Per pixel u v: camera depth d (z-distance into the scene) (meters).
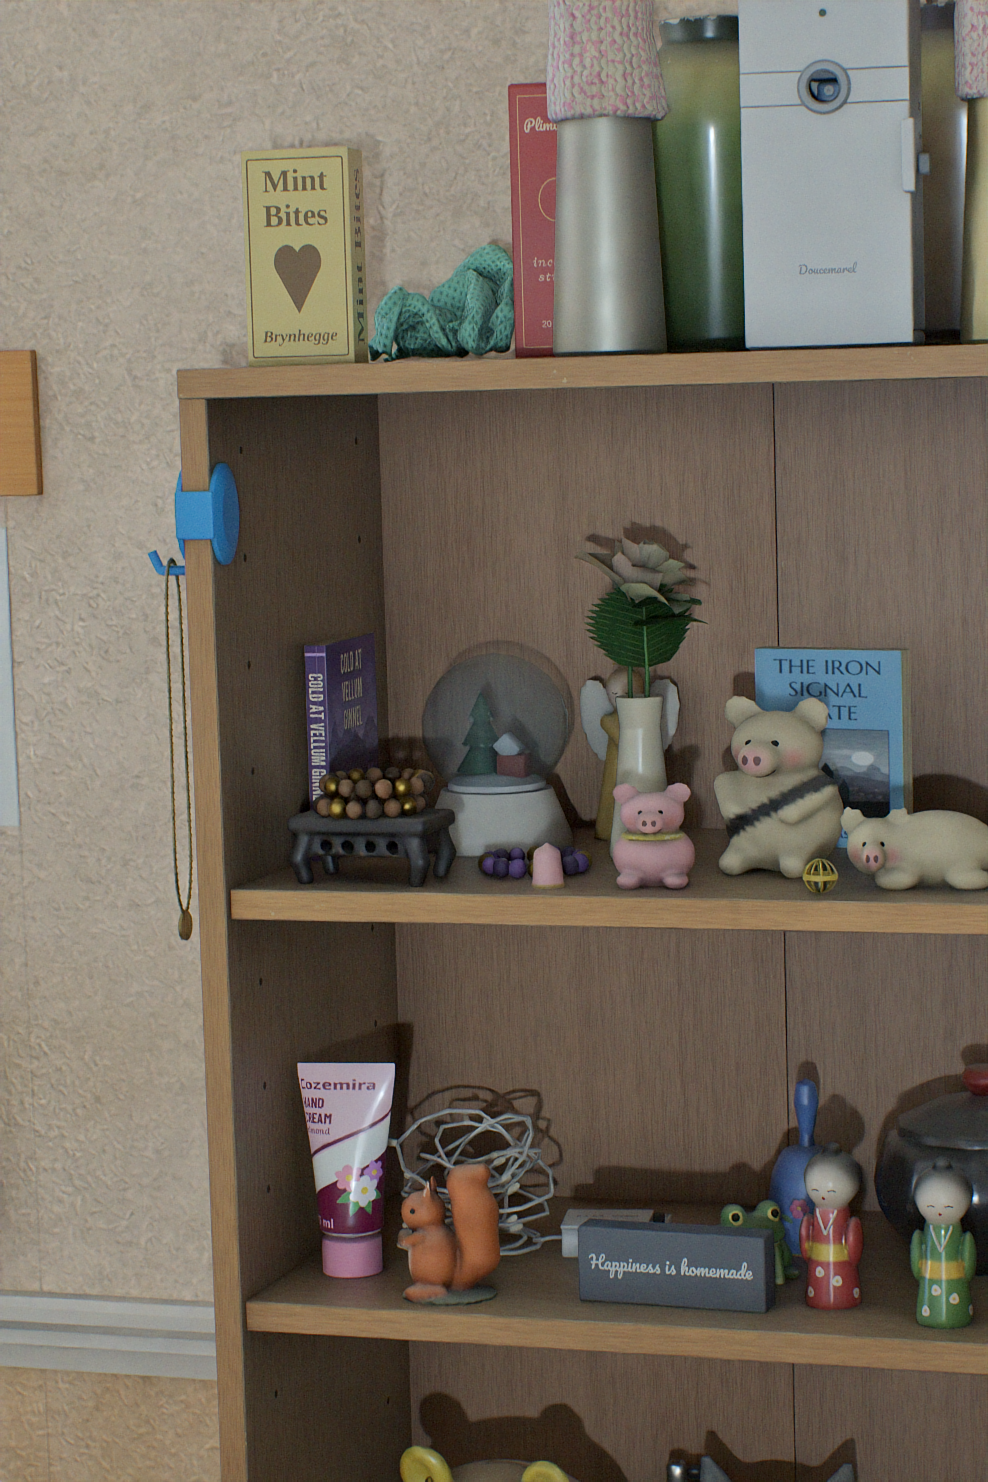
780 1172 2.143
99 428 2.373
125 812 2.399
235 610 2.042
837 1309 2.005
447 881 2.041
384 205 2.292
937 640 2.183
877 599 2.192
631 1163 2.285
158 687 2.381
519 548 2.260
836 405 2.186
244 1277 2.061
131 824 2.399
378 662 2.281
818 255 1.922
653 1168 2.280
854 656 2.114
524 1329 2.009
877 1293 2.038
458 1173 2.044
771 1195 2.150
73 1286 2.453
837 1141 2.240
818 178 1.917
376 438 2.275
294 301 2.056
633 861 1.990
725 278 2.069
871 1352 1.947
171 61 2.326
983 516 2.165
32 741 2.415
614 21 1.939
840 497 2.192
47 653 2.404
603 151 1.949
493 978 2.299
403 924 2.314
